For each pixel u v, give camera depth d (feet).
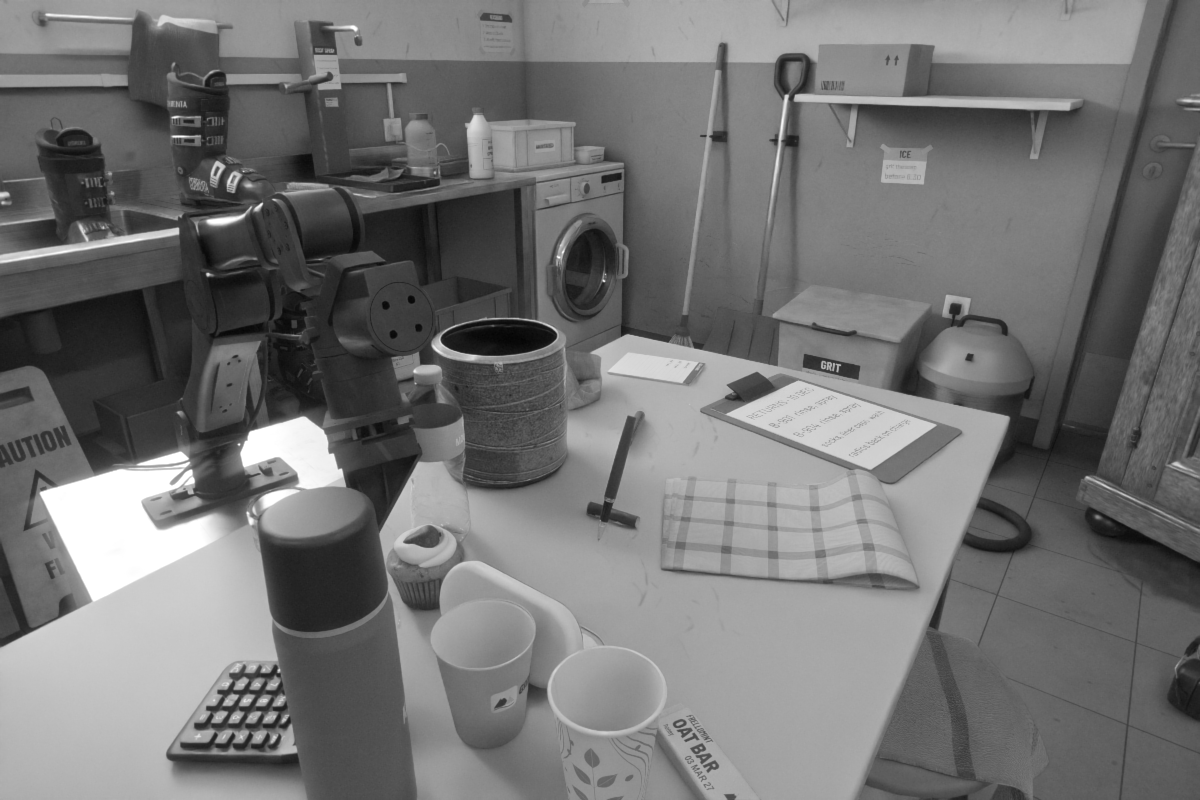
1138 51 7.214
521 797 1.826
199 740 1.906
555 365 3.059
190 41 7.209
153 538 3.178
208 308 2.577
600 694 1.822
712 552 2.714
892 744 3.113
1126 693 5.385
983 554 6.917
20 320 6.208
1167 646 5.829
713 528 2.850
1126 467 6.845
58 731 1.995
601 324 11.346
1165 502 6.581
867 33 8.553
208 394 3.006
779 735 2.001
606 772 1.622
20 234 6.323
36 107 6.648
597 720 1.842
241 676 2.125
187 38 7.178
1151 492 6.676
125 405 6.823
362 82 9.150
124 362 7.742
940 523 2.942
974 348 7.856
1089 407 9.184
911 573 2.578
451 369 2.972
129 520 3.301
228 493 3.424
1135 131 7.536
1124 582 6.554
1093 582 6.551
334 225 2.051
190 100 6.543
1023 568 6.727
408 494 3.110
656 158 10.603
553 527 2.896
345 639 1.467
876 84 7.817
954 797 3.181
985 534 7.215
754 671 2.213
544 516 2.966
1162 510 6.589
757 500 3.037
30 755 1.925
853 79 7.943
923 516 2.987
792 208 9.706
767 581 2.601
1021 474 8.291
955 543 2.820
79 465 6.128
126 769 1.889
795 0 8.882
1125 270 8.533
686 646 2.306
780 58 9.108
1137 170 8.182
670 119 10.289
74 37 6.754
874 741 1.988
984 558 6.860
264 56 8.168
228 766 1.900
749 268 10.324
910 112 8.558
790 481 3.232
